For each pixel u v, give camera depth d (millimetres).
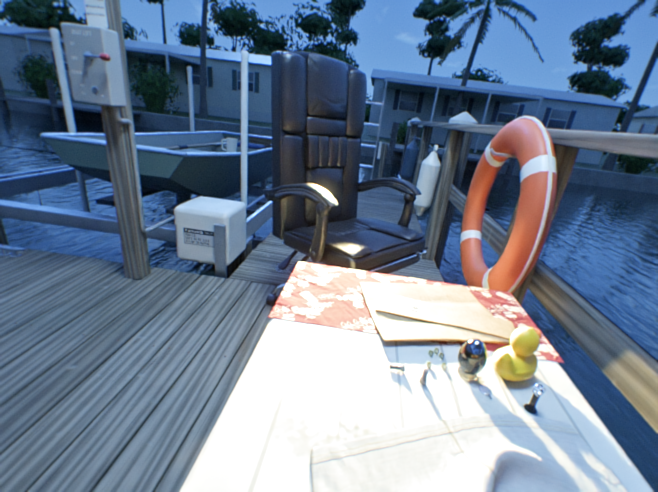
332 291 771
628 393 678
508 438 447
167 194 5360
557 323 2999
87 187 5207
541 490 385
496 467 371
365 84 1552
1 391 1070
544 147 830
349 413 463
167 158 2159
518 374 537
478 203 1255
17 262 1813
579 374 2371
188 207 1878
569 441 455
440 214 2407
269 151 3492
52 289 1618
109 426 1002
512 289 902
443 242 3053
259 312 1645
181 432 1012
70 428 983
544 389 489
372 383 520
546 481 392
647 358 670
